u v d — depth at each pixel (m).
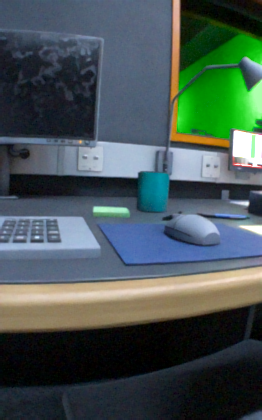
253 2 1.110
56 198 0.866
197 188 1.134
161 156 0.975
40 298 0.196
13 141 0.699
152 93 1.028
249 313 0.679
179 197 1.115
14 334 0.983
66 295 0.203
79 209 0.651
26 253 0.272
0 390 0.852
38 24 0.869
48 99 0.710
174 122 1.056
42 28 0.876
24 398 0.834
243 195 1.210
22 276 0.227
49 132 0.723
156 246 0.344
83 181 0.995
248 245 0.363
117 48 0.966
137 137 1.033
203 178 1.061
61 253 0.284
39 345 1.019
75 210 0.632
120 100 0.996
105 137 0.998
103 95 0.976
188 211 0.715
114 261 0.287
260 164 1.050
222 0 1.128
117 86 0.986
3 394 0.835
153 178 0.647
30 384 0.911
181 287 0.231
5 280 0.214
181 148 1.091
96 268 0.262
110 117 0.994
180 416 0.354
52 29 0.887
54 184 0.966
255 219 0.626
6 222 0.342
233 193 1.192
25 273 0.234
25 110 0.696
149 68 1.012
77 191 0.993
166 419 0.348
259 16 1.200
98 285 0.222
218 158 1.064
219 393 0.402
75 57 0.714
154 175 0.646
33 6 0.853
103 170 0.944
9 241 0.284
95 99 0.747
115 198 0.962
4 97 0.674
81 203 0.770
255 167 1.043
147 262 0.280
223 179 1.089
